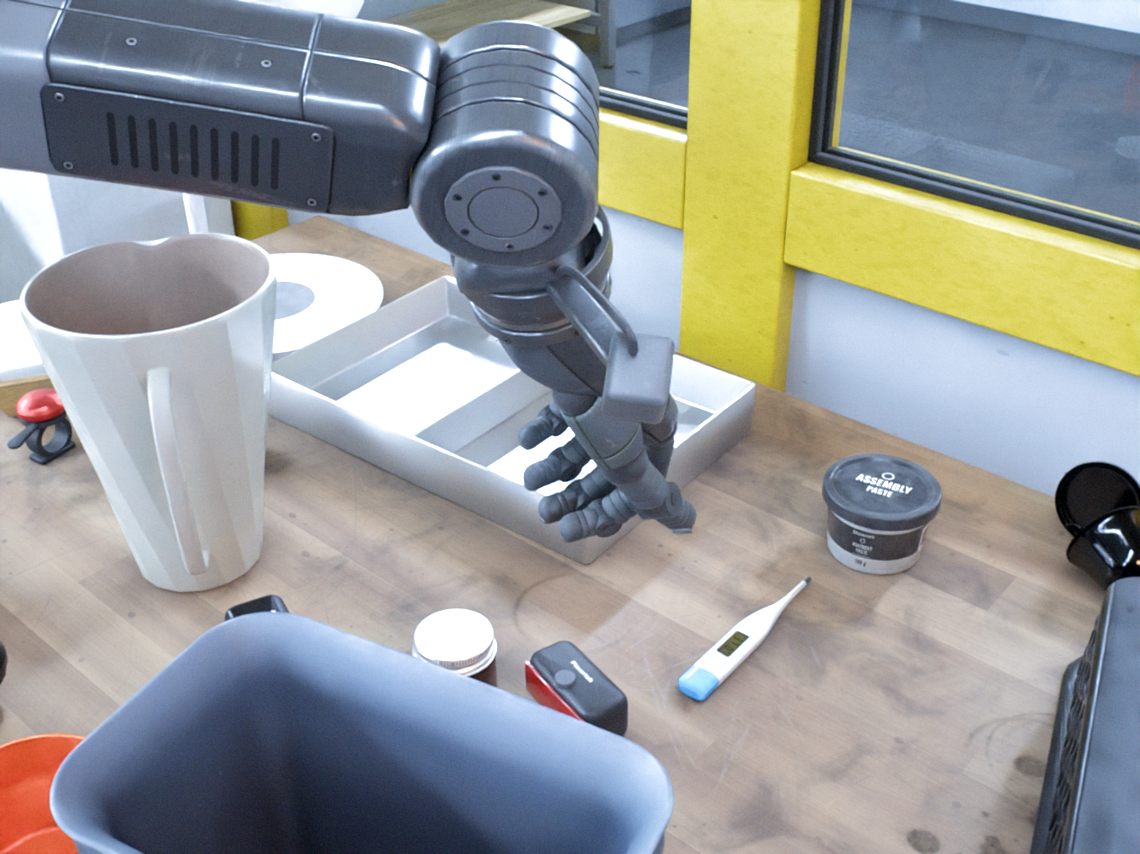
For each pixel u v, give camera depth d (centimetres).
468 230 46.4
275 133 43.8
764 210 102.5
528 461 89.0
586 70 47.8
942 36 481.3
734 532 82.3
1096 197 341.0
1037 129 388.8
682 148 105.6
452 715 50.7
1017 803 62.7
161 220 145.9
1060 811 57.8
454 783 51.4
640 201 111.0
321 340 97.3
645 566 79.4
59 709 69.1
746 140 101.0
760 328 107.6
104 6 43.9
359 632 74.4
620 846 48.0
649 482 59.0
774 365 108.5
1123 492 79.2
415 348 103.4
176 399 68.3
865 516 75.7
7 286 151.8
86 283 75.2
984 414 99.0
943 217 92.1
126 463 71.0
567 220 46.1
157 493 72.3
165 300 78.3
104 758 48.2
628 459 57.6
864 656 72.1
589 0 451.8
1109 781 55.4
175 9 44.6
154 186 46.2
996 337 95.7
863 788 63.8
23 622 75.4
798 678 70.7
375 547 81.4
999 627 74.0
